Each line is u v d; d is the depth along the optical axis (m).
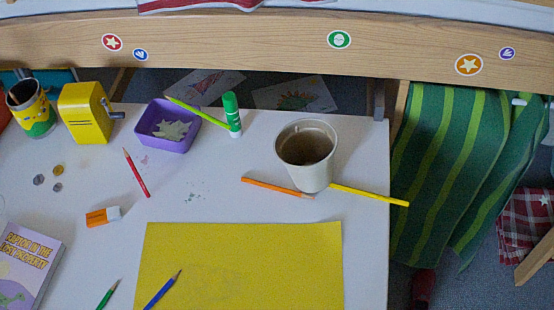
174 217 0.693
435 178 0.911
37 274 0.619
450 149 0.834
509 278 1.306
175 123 0.796
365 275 0.620
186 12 0.714
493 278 1.313
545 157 1.578
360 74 0.765
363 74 0.764
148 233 0.676
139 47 0.775
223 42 0.747
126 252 0.658
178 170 0.747
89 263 0.648
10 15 0.778
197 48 0.764
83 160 0.770
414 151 0.928
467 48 0.683
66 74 1.638
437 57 0.709
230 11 0.707
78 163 0.767
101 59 0.809
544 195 1.427
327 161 0.640
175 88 1.892
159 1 0.674
